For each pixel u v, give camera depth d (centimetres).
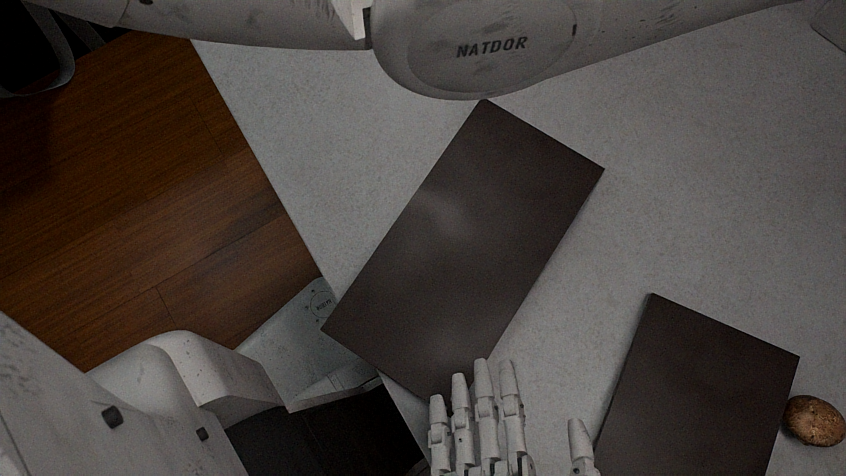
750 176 62.8
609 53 26.2
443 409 48.4
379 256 58.4
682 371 55.9
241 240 144.7
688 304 59.4
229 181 148.4
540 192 60.2
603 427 54.6
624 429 54.6
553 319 58.9
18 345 14.1
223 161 149.7
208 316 140.1
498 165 60.9
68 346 138.0
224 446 31.4
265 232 145.3
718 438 54.5
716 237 61.1
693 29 26.0
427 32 22.3
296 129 63.6
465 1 21.0
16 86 152.5
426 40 22.7
